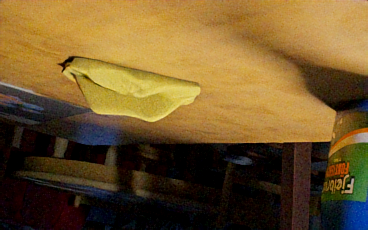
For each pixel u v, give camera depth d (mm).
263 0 325
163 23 389
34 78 623
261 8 335
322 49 379
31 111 814
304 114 549
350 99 474
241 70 455
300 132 625
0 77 651
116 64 508
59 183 2991
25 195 5025
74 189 3270
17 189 5189
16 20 444
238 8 342
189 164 4008
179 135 785
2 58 566
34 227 4793
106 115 748
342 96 470
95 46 469
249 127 651
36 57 538
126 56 479
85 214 4577
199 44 416
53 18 423
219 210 2586
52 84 634
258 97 522
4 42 510
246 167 3504
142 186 2773
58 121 869
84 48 480
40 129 987
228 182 2599
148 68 501
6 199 5270
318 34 356
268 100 525
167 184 2781
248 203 2938
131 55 474
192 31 393
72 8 395
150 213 3469
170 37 413
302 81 452
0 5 418
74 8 395
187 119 674
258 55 414
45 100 716
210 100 567
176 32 401
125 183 2780
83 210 4557
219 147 2135
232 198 2881
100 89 533
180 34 404
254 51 408
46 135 5030
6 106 814
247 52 412
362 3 305
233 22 364
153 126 758
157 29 403
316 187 5359
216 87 517
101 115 755
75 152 4587
